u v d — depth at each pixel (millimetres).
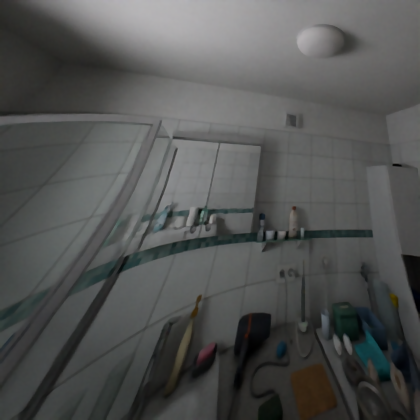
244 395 1425
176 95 2034
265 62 1740
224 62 1766
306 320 1735
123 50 1664
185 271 1633
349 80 1978
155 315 1564
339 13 1216
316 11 1208
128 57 1754
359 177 2381
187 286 1620
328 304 1870
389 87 2080
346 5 1162
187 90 2087
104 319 1524
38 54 1697
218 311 1640
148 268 1592
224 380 1490
